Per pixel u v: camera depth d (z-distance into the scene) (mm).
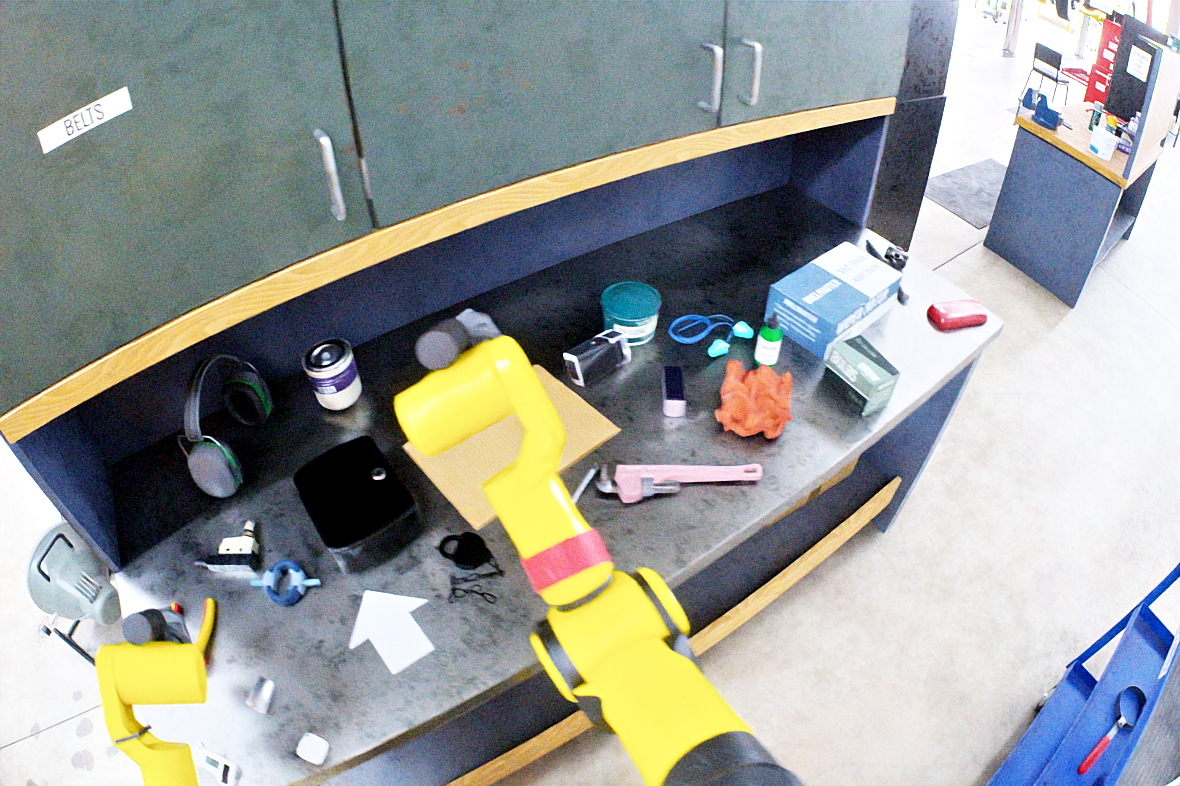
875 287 1247
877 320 1313
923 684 1542
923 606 1721
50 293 578
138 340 696
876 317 1307
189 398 908
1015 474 2050
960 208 3525
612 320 1230
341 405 1132
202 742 700
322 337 1218
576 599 577
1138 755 590
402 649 827
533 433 561
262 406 1090
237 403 1093
